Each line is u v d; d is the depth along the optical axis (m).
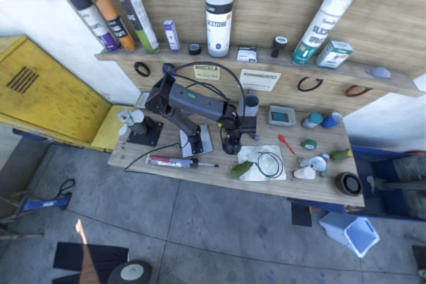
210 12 0.308
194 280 1.099
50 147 1.697
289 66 0.390
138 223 1.302
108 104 1.115
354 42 0.363
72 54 0.627
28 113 0.589
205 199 1.387
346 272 1.060
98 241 1.231
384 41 0.334
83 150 1.662
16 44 0.489
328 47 0.357
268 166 0.639
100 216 1.330
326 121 0.685
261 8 0.340
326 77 0.393
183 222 1.301
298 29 0.371
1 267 1.096
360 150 0.927
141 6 0.327
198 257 1.174
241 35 0.424
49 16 0.432
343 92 0.564
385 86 0.366
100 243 1.223
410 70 0.386
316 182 0.603
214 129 0.737
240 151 0.676
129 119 0.563
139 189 1.444
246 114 0.636
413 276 0.993
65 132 0.797
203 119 0.766
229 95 0.751
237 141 0.508
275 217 1.294
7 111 0.505
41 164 1.592
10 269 1.091
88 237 1.244
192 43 0.441
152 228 1.282
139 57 0.446
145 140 0.708
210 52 0.422
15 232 1.048
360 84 0.386
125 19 0.419
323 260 1.117
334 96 0.600
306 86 0.581
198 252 1.191
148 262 1.160
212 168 0.647
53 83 0.683
